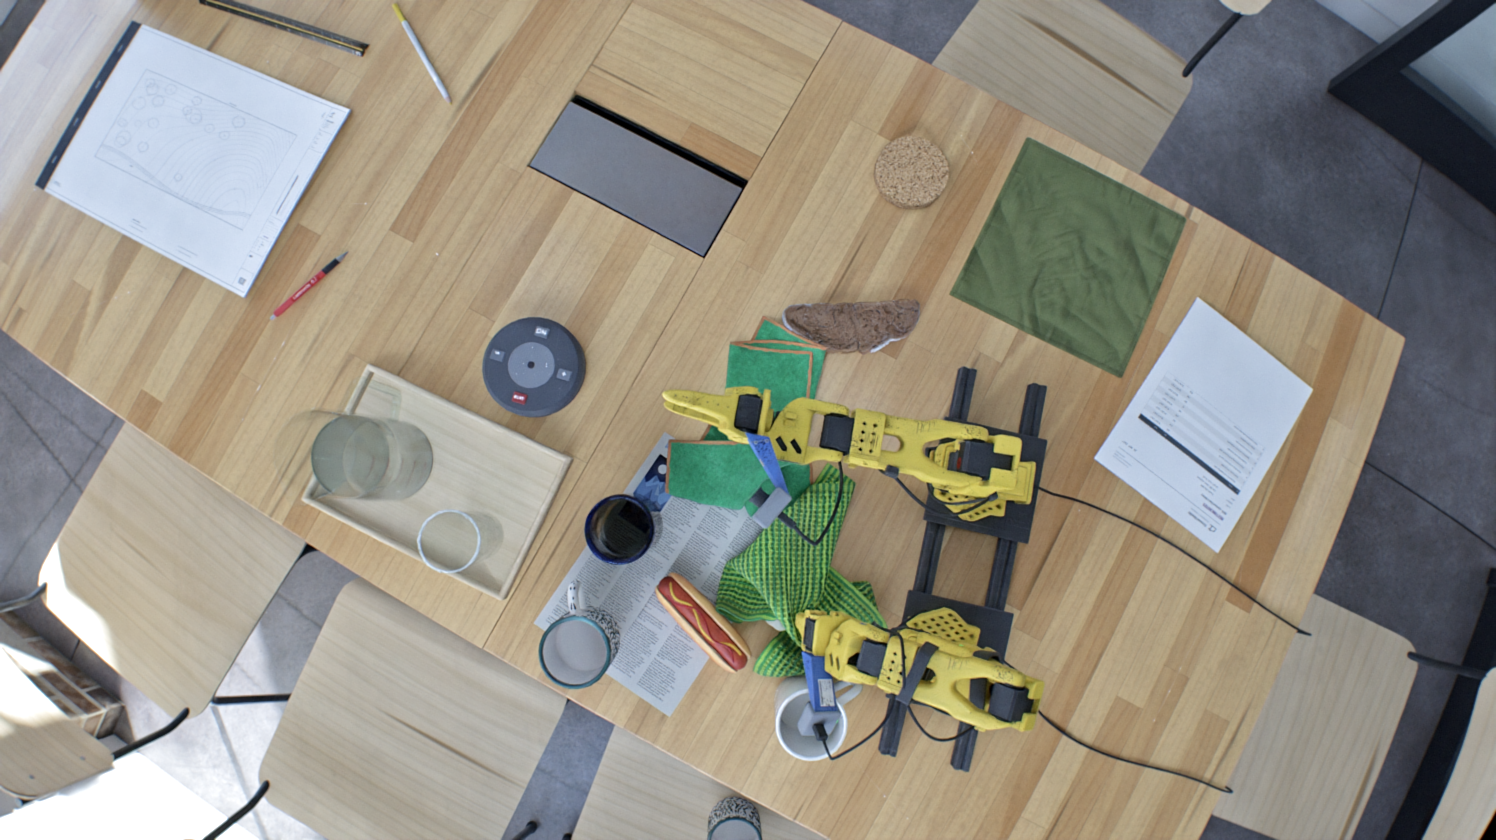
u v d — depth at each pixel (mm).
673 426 966
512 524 943
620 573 943
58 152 1010
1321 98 1820
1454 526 1681
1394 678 1199
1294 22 1848
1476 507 1687
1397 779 1603
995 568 931
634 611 937
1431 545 1676
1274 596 940
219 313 984
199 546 1225
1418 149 1775
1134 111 1325
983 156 1013
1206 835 1594
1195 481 954
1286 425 964
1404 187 1792
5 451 1696
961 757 897
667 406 712
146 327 981
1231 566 945
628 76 1026
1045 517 953
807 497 933
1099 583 943
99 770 980
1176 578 943
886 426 696
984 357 978
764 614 891
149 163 1008
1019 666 930
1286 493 957
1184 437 961
